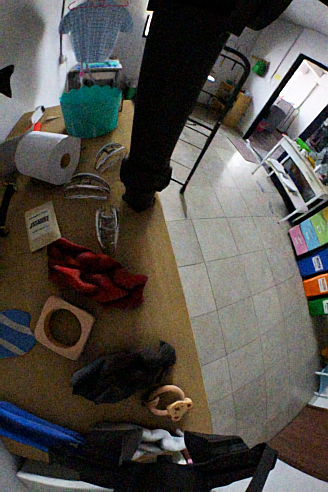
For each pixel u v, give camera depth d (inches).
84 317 8.92
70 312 9.64
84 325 8.76
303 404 37.64
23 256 9.95
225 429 31.79
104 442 2.41
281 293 55.12
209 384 38.15
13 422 4.16
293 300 55.65
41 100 21.57
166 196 57.34
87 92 13.74
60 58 20.69
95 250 11.49
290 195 59.53
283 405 37.19
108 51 20.81
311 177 45.60
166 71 2.84
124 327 10.15
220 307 47.57
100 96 14.85
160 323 10.75
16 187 10.76
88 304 10.12
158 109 4.35
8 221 10.40
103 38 16.06
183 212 56.49
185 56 2.26
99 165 12.78
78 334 9.26
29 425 4.34
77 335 9.22
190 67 2.60
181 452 7.88
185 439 3.70
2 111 10.57
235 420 33.61
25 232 10.55
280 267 59.49
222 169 71.88
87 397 6.32
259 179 78.59
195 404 8.88
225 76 74.06
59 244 8.86
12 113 13.17
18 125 14.58
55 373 7.80
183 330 10.89
